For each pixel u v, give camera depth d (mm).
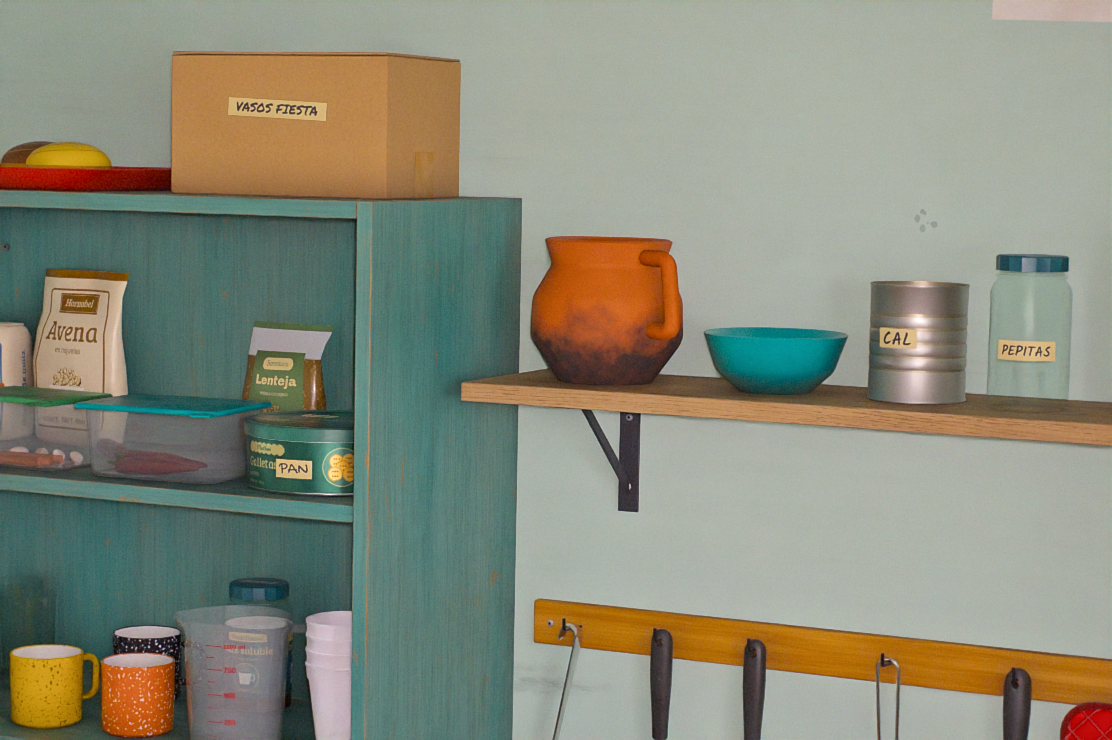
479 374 2747
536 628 2836
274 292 2964
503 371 2800
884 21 2621
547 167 2804
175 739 2776
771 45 2677
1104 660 2555
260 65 2668
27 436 3095
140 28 3028
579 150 2785
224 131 2691
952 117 2596
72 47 3074
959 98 2592
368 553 2547
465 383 2620
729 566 2744
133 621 3089
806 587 2706
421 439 2635
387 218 2543
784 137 2679
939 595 2642
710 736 2769
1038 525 2589
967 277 2602
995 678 2605
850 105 2644
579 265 2601
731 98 2702
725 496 2740
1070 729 2545
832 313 2670
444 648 2710
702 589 2760
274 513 2600
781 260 2691
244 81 2677
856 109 2641
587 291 2585
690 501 2759
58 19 3080
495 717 2832
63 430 3017
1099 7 2520
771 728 2737
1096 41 2525
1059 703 2594
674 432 2761
